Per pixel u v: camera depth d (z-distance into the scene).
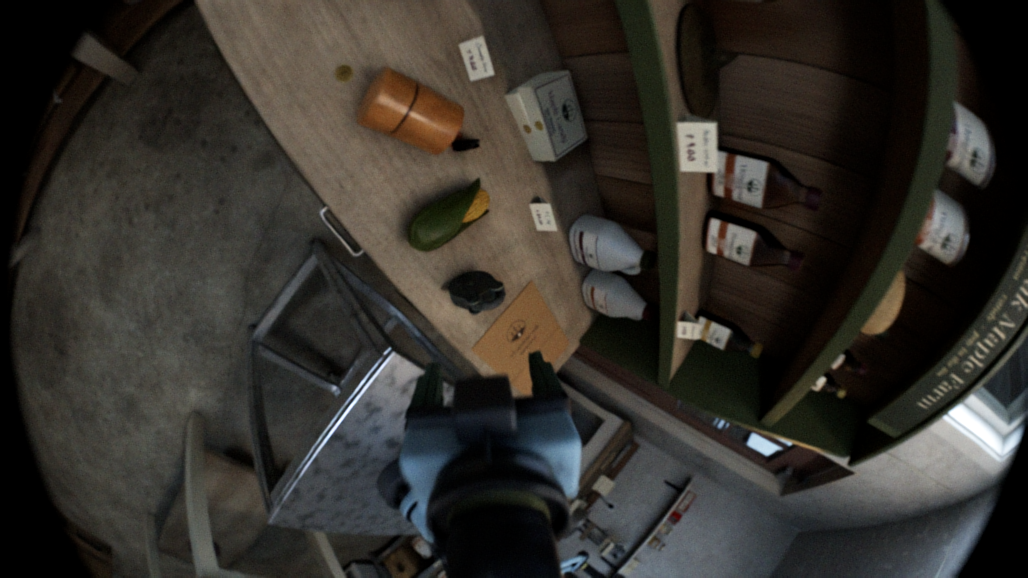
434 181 0.429
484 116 0.436
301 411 1.246
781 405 0.471
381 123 0.293
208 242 0.750
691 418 1.660
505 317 0.646
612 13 0.343
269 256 0.952
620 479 2.234
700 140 0.275
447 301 0.531
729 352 0.711
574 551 1.956
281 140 0.264
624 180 0.629
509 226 0.562
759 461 1.343
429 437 0.155
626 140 0.542
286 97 0.244
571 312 0.820
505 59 0.410
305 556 1.471
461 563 0.090
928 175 0.089
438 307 0.522
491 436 0.149
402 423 0.558
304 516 0.448
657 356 0.787
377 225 0.396
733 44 0.266
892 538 0.356
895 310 0.207
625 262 0.629
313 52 0.237
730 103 0.341
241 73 0.190
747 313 0.624
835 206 0.310
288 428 1.212
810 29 0.166
